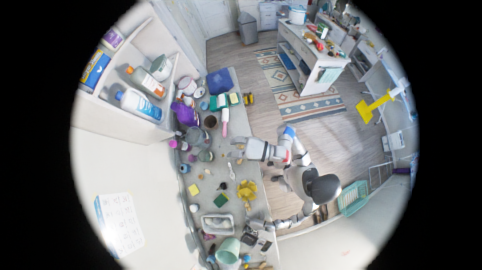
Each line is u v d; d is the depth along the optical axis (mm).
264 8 1534
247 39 2051
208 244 661
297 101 1726
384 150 1191
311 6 1475
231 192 731
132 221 282
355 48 1231
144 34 346
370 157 1295
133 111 308
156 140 507
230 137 811
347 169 1369
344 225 928
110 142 292
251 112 1810
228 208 710
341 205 1229
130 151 411
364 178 1253
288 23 1027
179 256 422
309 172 482
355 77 1621
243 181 704
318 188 316
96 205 142
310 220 1318
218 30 2343
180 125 906
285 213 1416
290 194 1467
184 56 681
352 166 1357
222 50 2290
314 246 858
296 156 527
